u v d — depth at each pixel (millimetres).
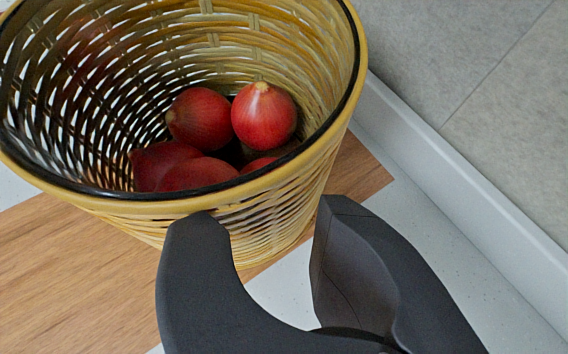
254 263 275
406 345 72
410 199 336
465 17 222
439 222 324
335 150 172
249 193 118
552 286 254
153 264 291
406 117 304
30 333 259
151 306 273
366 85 329
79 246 296
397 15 272
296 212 196
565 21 175
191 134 279
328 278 135
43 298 273
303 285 288
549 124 210
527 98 214
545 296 265
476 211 284
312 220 303
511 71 214
